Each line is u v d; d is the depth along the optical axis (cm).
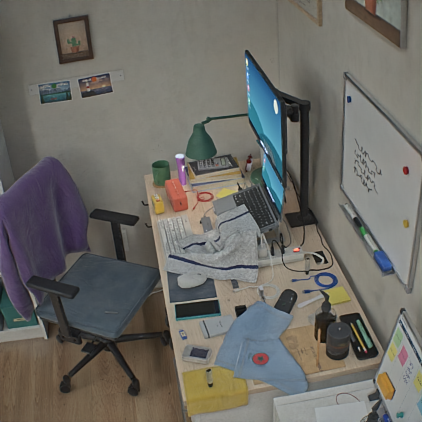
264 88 219.4
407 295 179.1
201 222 263.5
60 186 275.3
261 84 223.2
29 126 283.6
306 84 250.5
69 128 288.0
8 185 279.0
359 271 221.0
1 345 313.5
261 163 300.0
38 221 264.7
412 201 163.9
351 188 213.0
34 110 279.8
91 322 260.1
